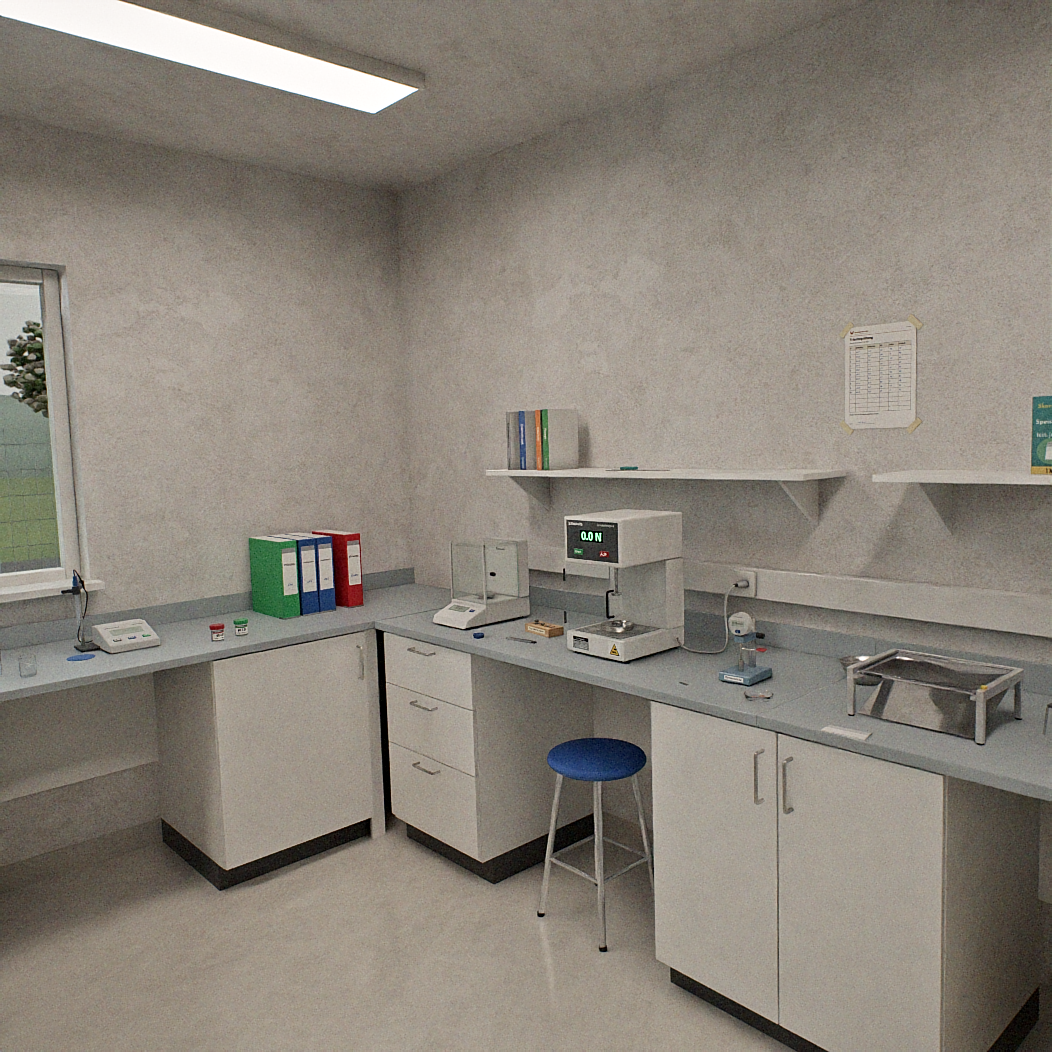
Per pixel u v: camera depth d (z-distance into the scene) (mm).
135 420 3448
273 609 3605
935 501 2334
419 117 3237
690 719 2344
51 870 3313
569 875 3207
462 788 3137
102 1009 2522
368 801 3505
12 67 2710
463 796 3136
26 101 2975
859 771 1995
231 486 3724
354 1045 2338
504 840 3182
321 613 3656
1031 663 2277
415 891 3128
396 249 4227
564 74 2893
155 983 2637
